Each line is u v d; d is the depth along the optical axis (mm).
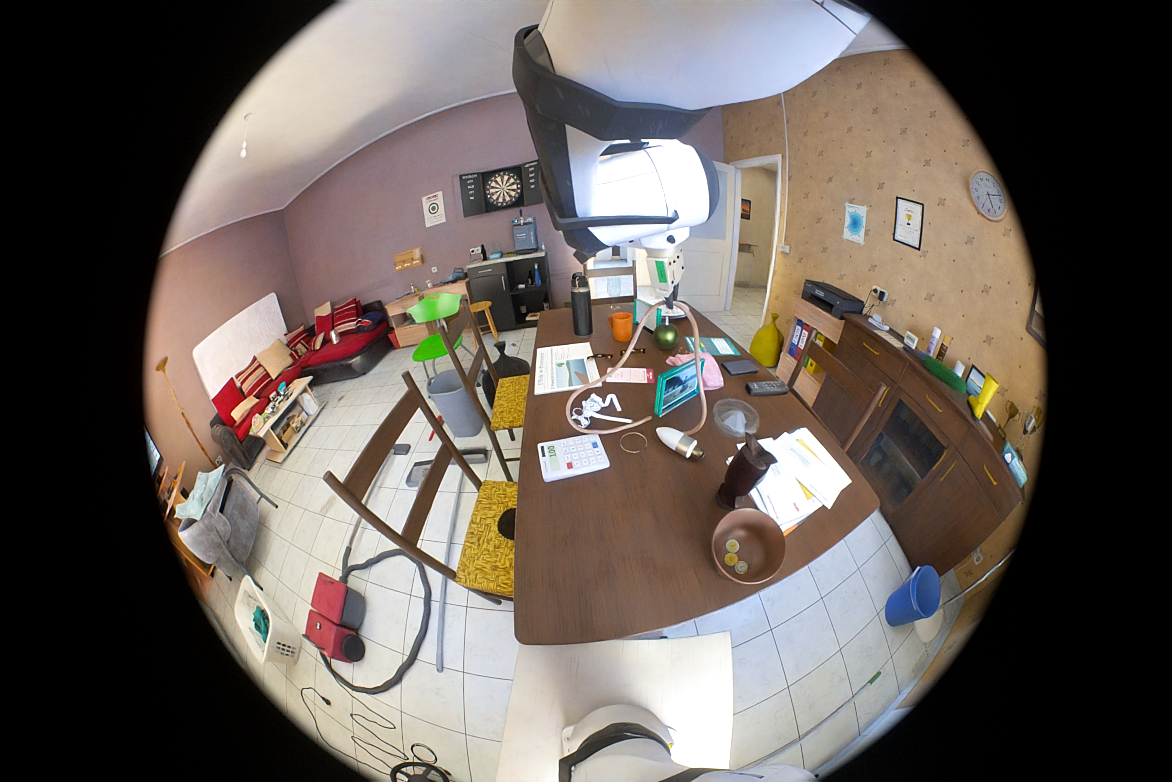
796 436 550
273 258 1609
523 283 3179
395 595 722
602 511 460
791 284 2001
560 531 427
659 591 324
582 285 942
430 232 2603
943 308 495
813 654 393
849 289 1316
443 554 966
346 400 2053
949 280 396
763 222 3972
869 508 328
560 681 240
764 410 654
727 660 238
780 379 2012
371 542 923
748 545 353
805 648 437
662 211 210
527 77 53
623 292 4243
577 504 475
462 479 1325
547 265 2930
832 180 1090
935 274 499
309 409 1713
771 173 3358
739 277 4545
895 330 942
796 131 1163
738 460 379
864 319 1052
